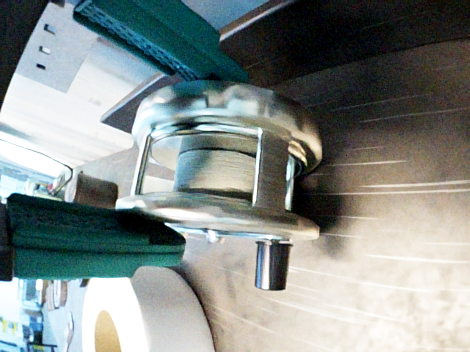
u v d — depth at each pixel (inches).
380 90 5.10
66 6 4.84
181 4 2.82
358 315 4.16
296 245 5.59
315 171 5.79
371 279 4.23
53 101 17.10
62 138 27.34
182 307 6.57
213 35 3.33
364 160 5.01
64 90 9.65
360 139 5.19
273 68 6.70
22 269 2.12
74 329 20.93
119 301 6.39
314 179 5.76
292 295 5.27
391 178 4.51
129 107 10.72
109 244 3.02
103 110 17.86
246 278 6.28
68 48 6.63
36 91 15.57
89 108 17.41
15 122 23.10
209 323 6.68
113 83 13.63
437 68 4.21
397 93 4.79
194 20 3.03
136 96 9.58
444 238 3.51
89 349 7.55
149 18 2.59
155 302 6.17
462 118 3.69
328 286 4.78
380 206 4.53
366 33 4.72
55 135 26.69
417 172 4.17
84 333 8.18
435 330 3.07
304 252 5.40
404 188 4.28
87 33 5.94
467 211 3.32
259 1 7.03
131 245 3.29
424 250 3.71
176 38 2.95
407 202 4.17
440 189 3.78
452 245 3.37
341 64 6.01
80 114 18.94
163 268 8.44
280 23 5.05
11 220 2.23
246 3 7.10
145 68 11.53
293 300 5.21
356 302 4.28
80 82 13.65
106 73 12.30
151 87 8.73
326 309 4.64
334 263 4.85
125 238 3.22
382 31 4.52
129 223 3.98
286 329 5.08
